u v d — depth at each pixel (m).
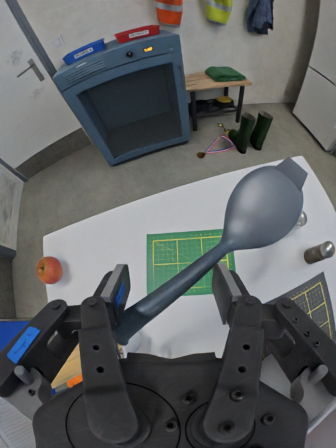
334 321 0.245
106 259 0.384
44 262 0.335
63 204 1.396
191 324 0.314
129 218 0.407
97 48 0.566
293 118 1.366
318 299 0.274
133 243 0.386
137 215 0.407
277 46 0.785
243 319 0.063
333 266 0.290
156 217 0.398
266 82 1.223
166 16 0.549
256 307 0.069
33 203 1.486
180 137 1.286
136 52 0.594
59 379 0.075
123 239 0.393
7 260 1.249
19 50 0.444
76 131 1.364
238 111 1.281
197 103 1.269
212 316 0.313
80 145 1.532
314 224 0.331
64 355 0.061
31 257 1.284
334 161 1.135
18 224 1.443
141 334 0.320
